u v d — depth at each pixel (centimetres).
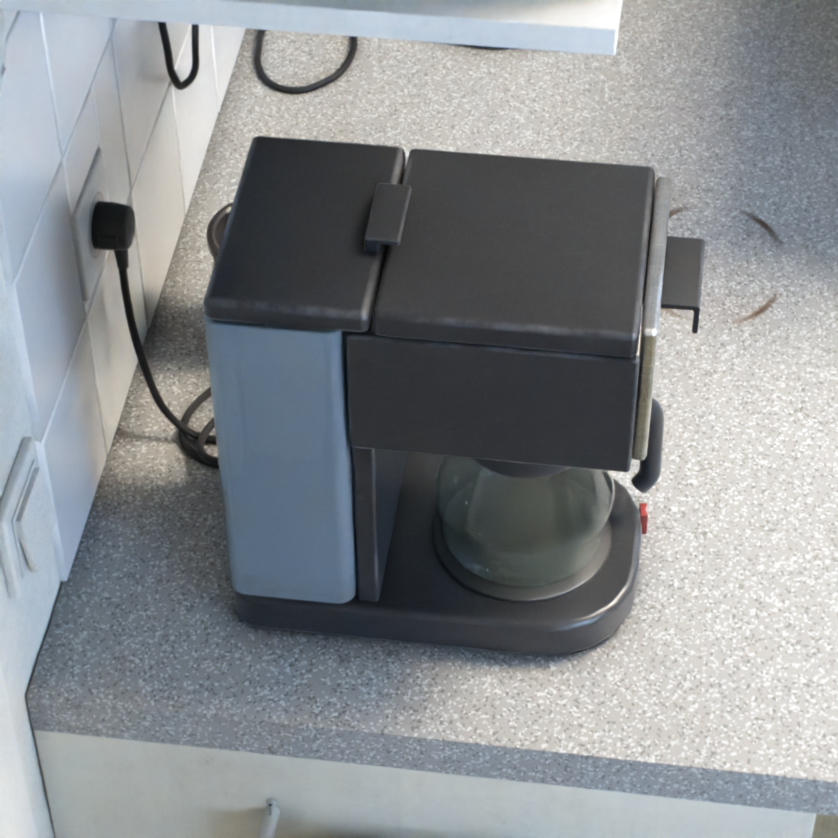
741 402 186.9
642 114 214.6
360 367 148.4
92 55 166.4
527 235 150.5
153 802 173.1
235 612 171.2
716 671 166.9
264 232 150.9
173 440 184.2
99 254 172.6
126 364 186.1
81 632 169.9
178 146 198.5
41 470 164.4
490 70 219.7
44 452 163.1
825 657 167.8
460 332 145.1
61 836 178.1
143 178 186.1
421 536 171.2
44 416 162.1
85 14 127.5
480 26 124.5
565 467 159.8
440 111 215.2
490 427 150.8
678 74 219.0
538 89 217.5
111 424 182.7
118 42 173.8
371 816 170.5
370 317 146.3
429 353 146.7
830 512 178.1
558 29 123.9
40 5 127.5
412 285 147.1
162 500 179.5
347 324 145.8
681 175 208.1
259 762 167.6
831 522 177.4
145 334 192.2
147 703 165.1
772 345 191.8
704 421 185.4
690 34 223.7
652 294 146.6
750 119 213.9
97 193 170.2
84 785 172.7
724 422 185.3
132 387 188.6
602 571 168.6
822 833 168.2
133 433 184.8
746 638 169.1
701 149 210.8
